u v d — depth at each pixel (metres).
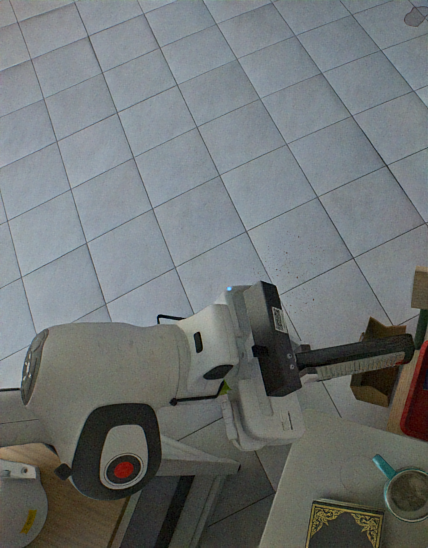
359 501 0.713
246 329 0.540
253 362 0.509
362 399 1.478
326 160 1.803
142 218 1.725
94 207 1.744
